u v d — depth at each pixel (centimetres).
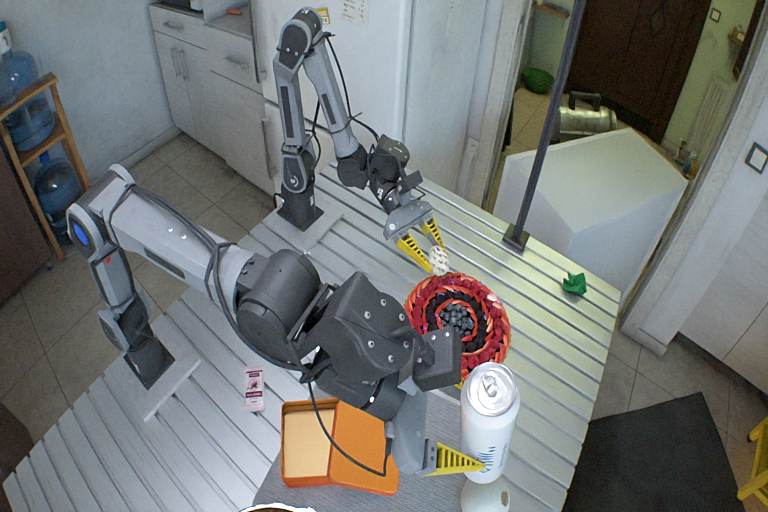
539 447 69.0
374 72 118.1
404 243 84.2
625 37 285.4
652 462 143.2
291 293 35.5
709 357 175.9
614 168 133.5
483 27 157.6
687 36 249.7
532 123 304.4
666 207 141.4
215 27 177.2
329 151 149.6
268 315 33.4
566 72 72.2
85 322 171.1
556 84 74.8
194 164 250.5
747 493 121.8
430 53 123.5
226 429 68.3
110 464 61.2
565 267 97.1
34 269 174.6
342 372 34.5
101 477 59.4
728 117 112.6
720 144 116.4
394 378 39.2
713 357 175.8
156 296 184.4
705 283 144.7
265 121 159.2
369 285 33.9
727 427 150.7
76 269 190.9
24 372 149.7
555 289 92.5
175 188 235.0
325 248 98.5
